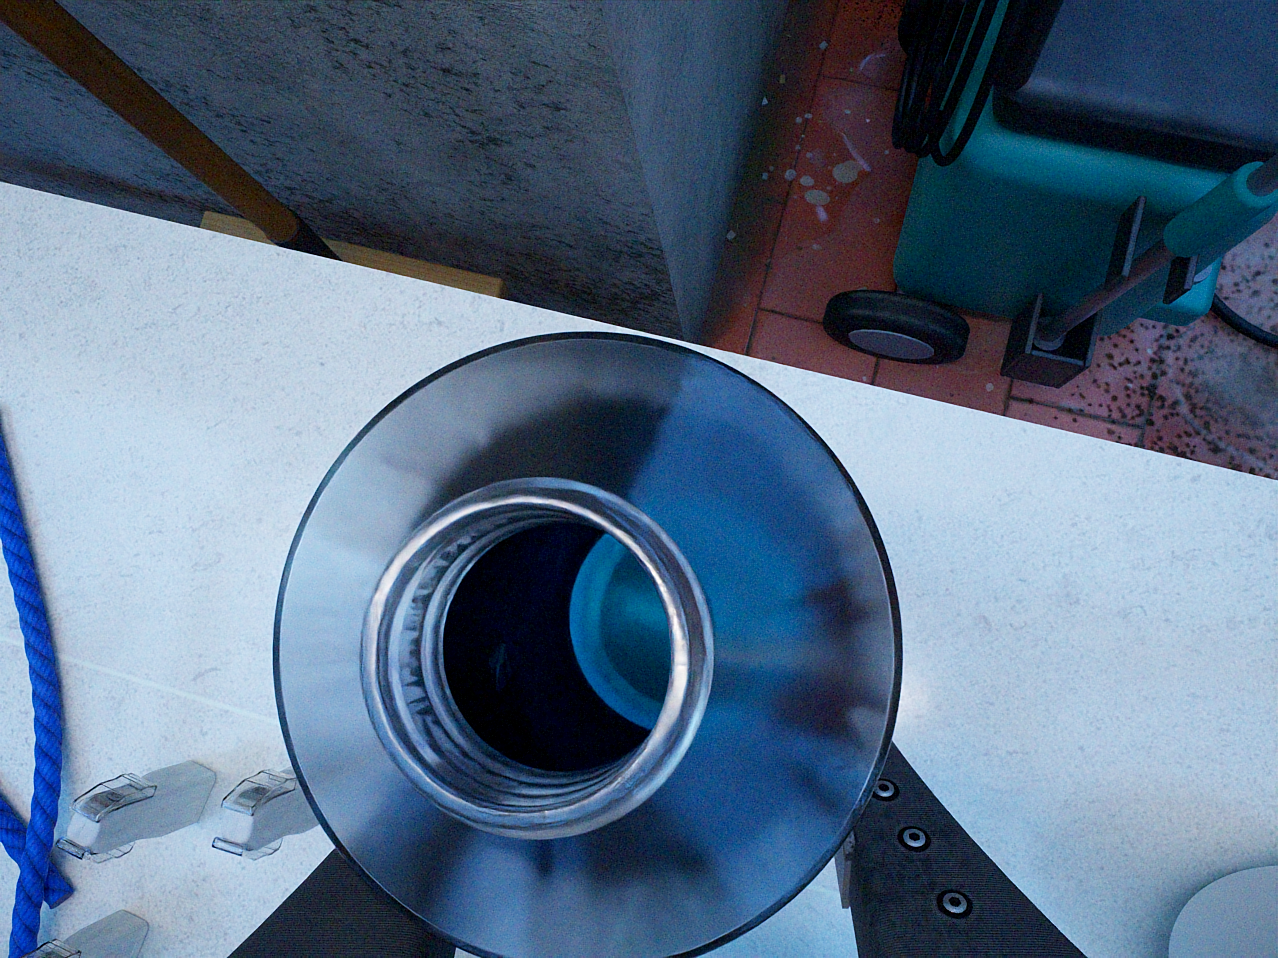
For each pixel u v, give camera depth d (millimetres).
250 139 818
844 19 1242
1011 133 760
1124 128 704
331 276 295
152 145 903
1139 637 258
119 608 291
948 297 1064
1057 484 265
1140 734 256
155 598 290
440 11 527
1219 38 689
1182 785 253
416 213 896
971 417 269
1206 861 251
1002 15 773
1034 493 265
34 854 273
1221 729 254
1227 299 1153
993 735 260
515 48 544
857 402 273
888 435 271
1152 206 761
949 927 137
